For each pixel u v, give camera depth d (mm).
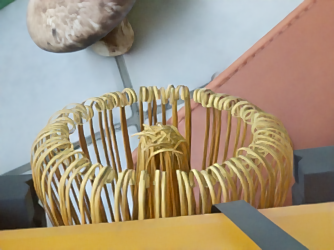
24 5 293
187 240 104
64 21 241
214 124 183
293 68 213
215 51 251
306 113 207
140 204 133
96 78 271
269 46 217
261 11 246
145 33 265
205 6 256
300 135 206
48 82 280
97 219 137
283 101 211
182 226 109
